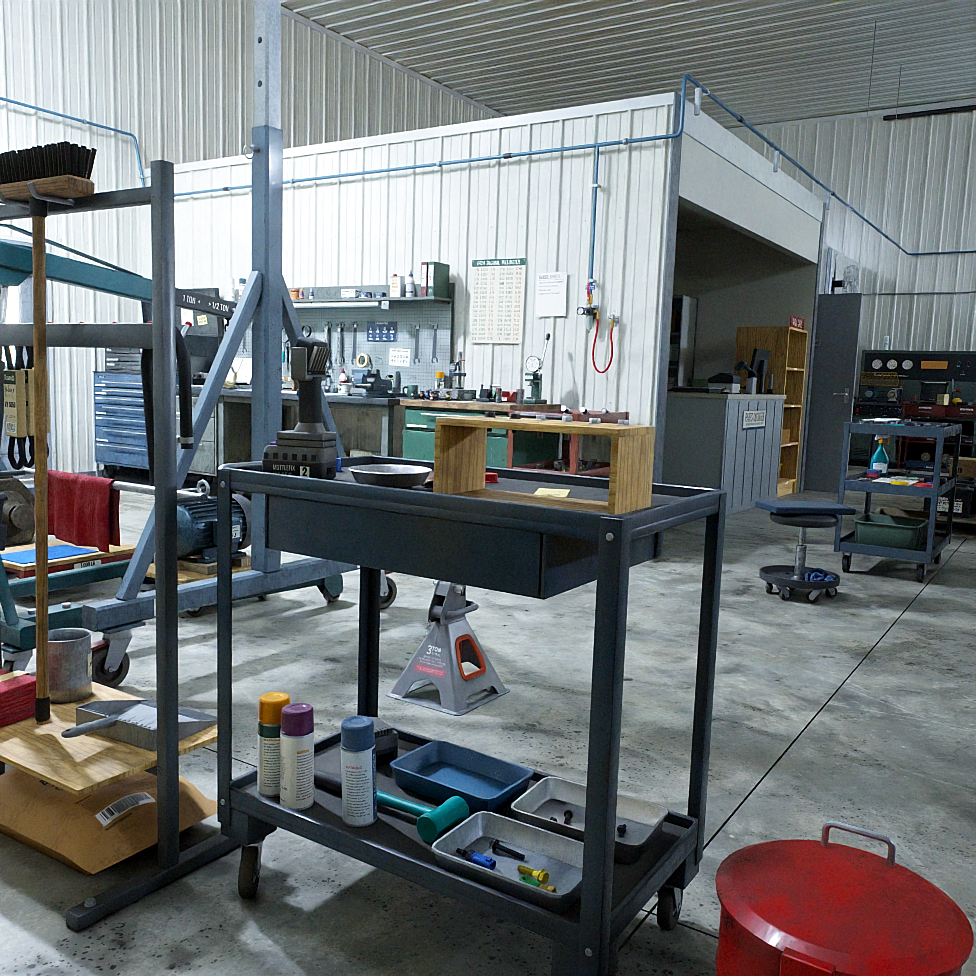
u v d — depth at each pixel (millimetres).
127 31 8497
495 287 6623
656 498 1696
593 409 6301
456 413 6083
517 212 6492
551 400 6467
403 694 3033
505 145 6503
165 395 1787
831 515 4563
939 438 4976
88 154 1835
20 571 4013
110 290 3593
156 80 8802
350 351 7383
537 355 6506
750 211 7243
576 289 6290
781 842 1351
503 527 1435
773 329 8677
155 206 1747
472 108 13118
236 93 9610
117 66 8449
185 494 1929
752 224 7315
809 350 9221
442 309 6855
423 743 2137
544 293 6408
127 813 1979
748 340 8814
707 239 9692
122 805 1988
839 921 1149
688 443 7453
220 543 1794
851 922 1147
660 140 5880
